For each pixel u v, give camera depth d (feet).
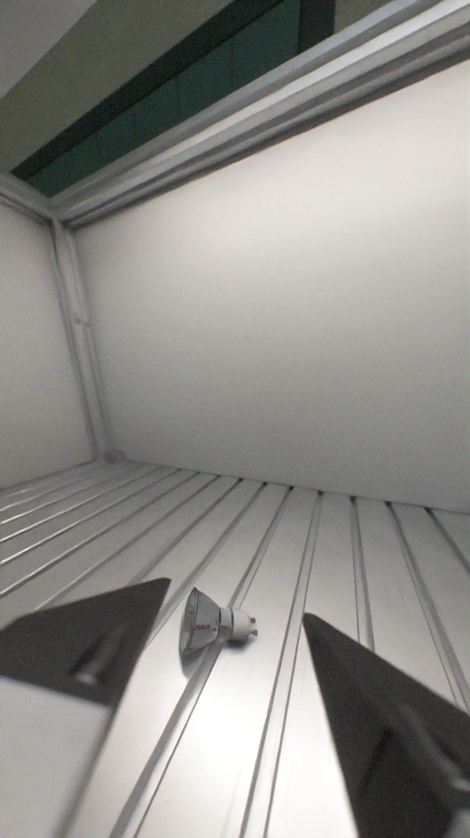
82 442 2.032
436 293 0.993
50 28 0.795
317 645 0.278
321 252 1.113
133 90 2.068
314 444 1.395
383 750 0.168
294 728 0.456
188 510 1.259
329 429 1.334
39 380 1.688
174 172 1.230
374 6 1.407
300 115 0.974
